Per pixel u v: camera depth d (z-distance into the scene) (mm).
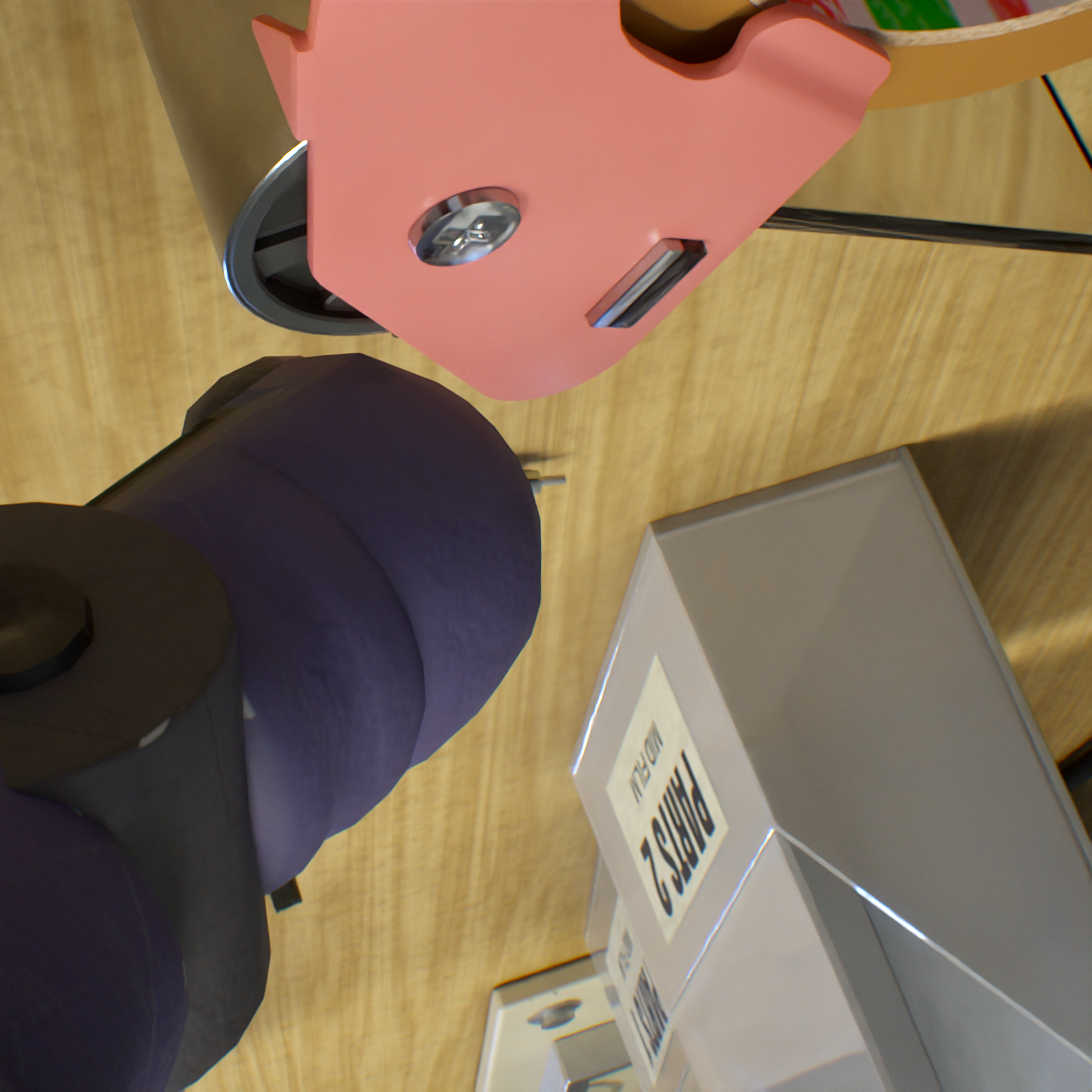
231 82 223
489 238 233
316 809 70
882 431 467
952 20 241
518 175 227
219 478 72
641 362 410
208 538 71
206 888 66
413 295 240
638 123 226
